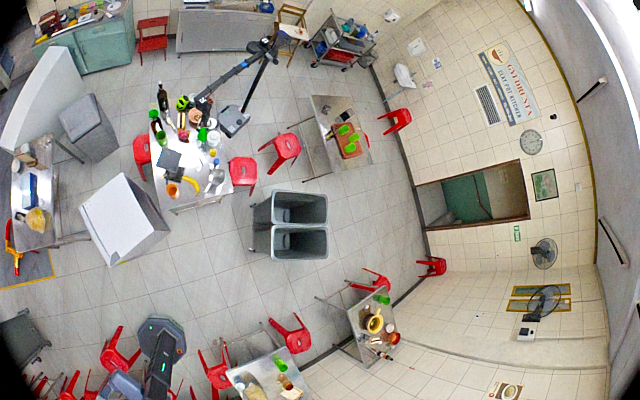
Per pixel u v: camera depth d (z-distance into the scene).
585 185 1.464
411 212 3.944
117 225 0.949
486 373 1.177
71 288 0.951
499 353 1.277
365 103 3.791
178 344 1.385
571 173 1.640
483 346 1.492
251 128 2.502
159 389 0.643
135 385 0.546
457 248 3.442
